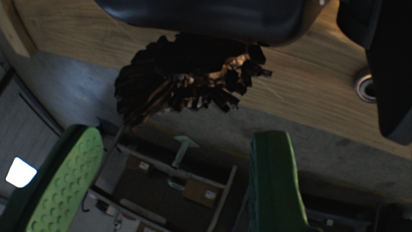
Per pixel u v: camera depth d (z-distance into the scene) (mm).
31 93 3761
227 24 74
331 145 1466
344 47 122
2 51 2671
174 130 2239
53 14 200
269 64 162
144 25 98
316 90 163
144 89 117
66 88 2559
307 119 194
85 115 3119
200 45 115
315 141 1506
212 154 2378
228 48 110
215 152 2304
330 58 134
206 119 1828
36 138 4193
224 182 2902
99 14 180
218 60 106
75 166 66
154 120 2229
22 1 195
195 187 2431
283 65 157
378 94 58
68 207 59
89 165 73
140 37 189
